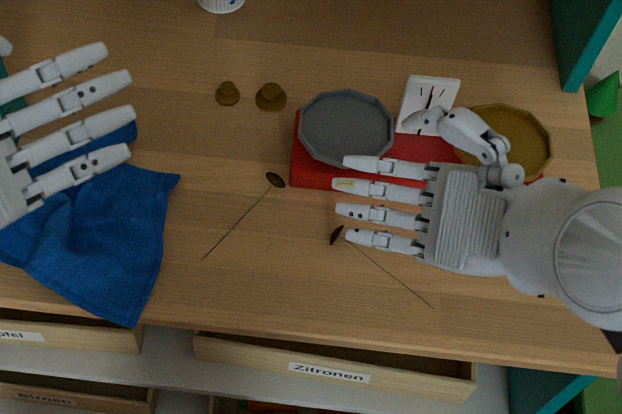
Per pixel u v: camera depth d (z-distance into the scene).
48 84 0.439
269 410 1.169
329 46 0.903
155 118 0.843
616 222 0.388
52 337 0.938
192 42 0.906
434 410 0.926
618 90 1.075
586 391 0.837
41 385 1.204
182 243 0.755
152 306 0.718
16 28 0.919
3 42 0.403
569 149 0.819
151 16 0.930
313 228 0.765
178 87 0.868
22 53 0.897
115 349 0.954
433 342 0.698
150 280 0.725
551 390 0.797
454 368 0.949
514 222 0.455
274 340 0.969
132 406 1.133
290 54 0.896
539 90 0.865
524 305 0.718
